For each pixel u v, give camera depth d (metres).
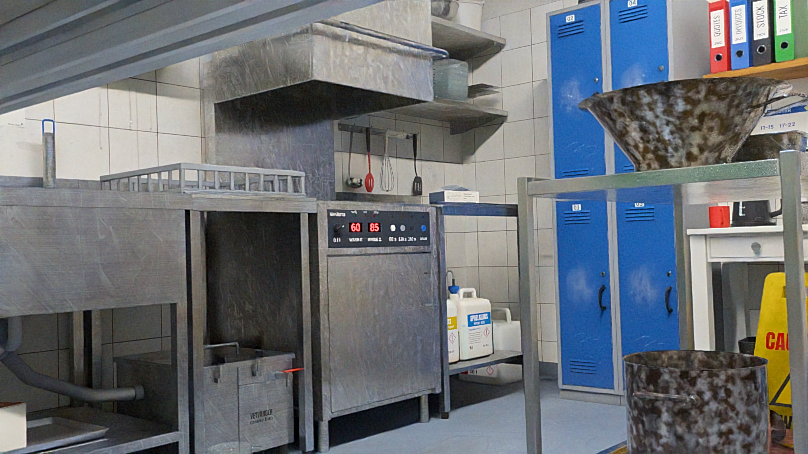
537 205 4.238
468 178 4.545
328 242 2.796
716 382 1.524
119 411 2.757
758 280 3.492
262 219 2.969
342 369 2.824
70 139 2.832
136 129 3.025
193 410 2.378
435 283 3.239
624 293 3.425
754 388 1.544
